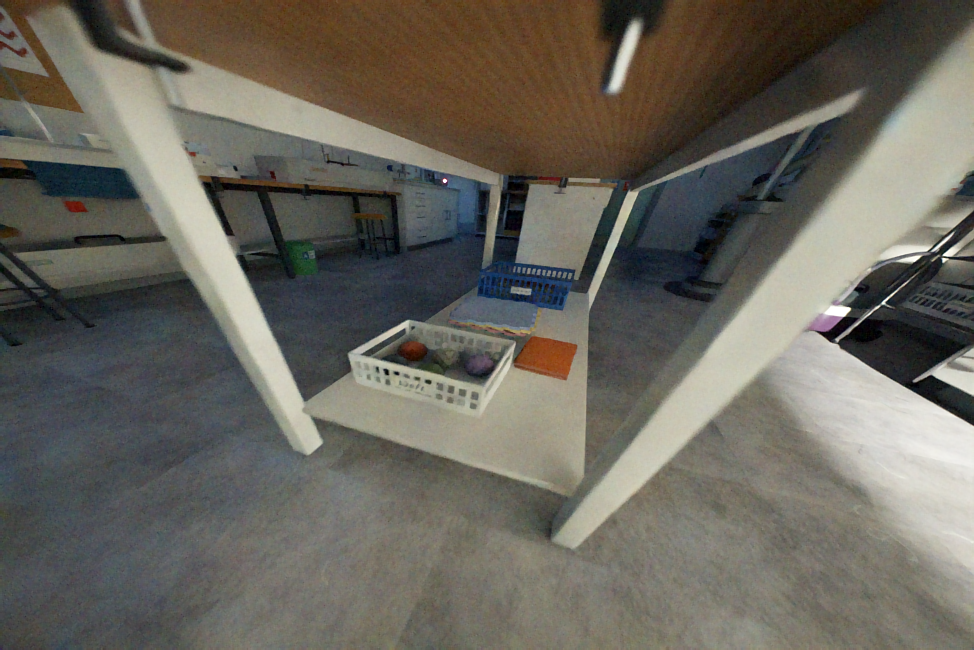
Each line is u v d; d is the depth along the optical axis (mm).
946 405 1011
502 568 483
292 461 649
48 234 1319
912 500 649
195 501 555
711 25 201
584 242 2253
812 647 415
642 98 338
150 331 1172
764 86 288
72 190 1003
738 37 213
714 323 223
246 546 490
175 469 614
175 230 339
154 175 299
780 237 180
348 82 346
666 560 508
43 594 420
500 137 586
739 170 3668
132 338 1111
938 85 123
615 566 495
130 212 1533
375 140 573
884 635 432
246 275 1994
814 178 168
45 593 421
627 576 483
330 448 688
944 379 985
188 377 908
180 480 592
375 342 702
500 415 614
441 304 1676
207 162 1307
